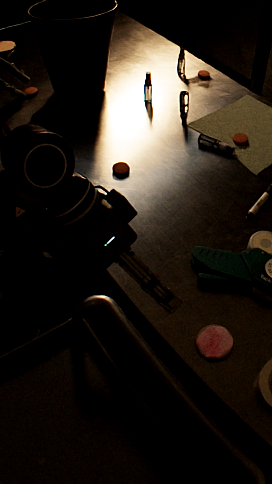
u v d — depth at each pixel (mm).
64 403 504
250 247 770
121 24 1698
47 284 1505
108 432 479
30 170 347
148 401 1172
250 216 873
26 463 404
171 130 1116
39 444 436
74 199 392
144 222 830
